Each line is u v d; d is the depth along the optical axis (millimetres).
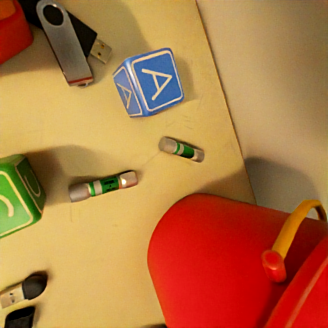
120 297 177
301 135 193
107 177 147
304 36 143
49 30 103
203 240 125
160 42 149
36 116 116
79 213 141
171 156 176
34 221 94
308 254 85
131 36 136
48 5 102
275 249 82
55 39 105
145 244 180
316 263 77
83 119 130
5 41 85
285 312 69
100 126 137
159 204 180
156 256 158
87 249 150
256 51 177
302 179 225
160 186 176
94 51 119
